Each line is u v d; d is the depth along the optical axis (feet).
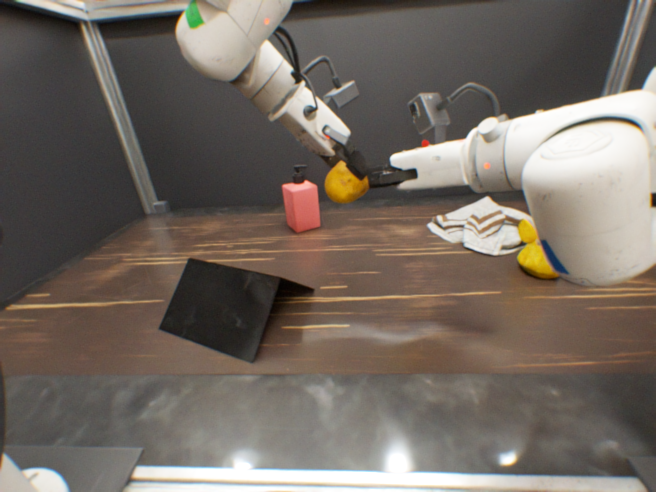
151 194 3.727
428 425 1.187
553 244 0.848
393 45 2.944
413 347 1.543
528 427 1.153
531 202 0.813
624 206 0.694
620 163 0.652
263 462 1.110
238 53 1.088
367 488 0.944
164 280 2.308
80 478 0.995
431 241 2.564
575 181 0.683
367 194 3.625
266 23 1.083
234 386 1.413
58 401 1.409
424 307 1.813
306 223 2.920
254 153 3.483
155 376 1.498
